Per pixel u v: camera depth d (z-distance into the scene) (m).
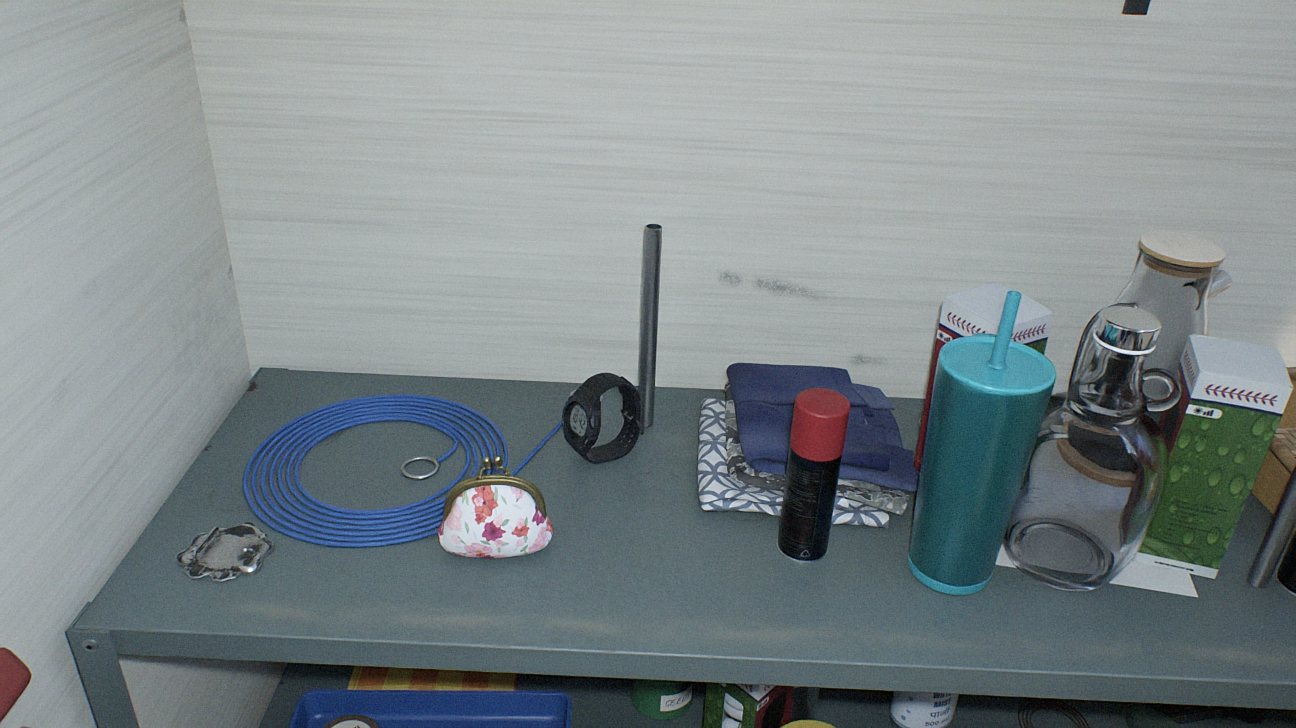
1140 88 0.945
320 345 1.106
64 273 0.763
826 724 0.976
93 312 0.804
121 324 0.847
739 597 0.807
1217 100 0.949
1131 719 1.173
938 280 1.048
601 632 0.768
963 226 1.018
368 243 1.045
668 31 0.932
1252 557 0.874
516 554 0.826
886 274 1.046
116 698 0.785
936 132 0.971
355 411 1.019
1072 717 1.186
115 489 0.850
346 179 1.011
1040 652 0.766
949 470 0.761
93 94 0.790
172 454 0.948
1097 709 1.198
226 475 0.923
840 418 0.778
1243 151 0.972
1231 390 0.768
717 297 1.064
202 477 0.919
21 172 0.706
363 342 1.103
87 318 0.796
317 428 0.989
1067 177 0.990
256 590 0.794
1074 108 0.956
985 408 0.721
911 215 1.013
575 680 1.208
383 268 1.058
